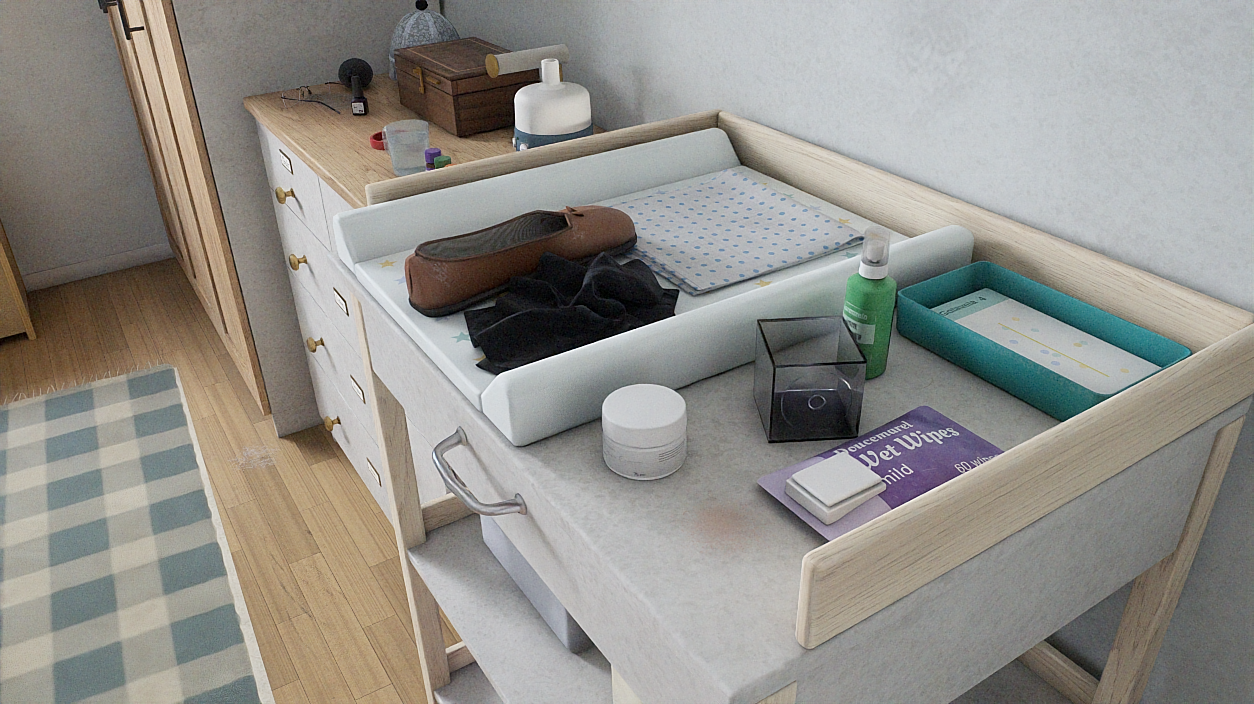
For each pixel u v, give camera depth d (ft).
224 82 6.520
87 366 8.967
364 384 5.944
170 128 7.584
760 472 2.537
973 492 2.089
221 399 8.416
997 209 3.490
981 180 3.512
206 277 8.432
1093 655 3.705
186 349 9.203
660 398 2.551
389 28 6.975
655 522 2.374
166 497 7.209
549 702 3.759
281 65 6.676
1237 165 2.723
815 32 4.009
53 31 9.533
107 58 9.898
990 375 2.856
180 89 6.478
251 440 7.865
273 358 7.569
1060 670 3.690
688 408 2.807
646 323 3.083
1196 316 2.827
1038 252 3.238
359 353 5.812
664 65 5.006
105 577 6.466
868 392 2.858
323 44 6.771
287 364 7.656
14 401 8.461
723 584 2.183
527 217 3.486
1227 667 3.214
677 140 4.309
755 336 2.964
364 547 6.711
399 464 4.315
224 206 6.871
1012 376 2.784
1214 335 2.796
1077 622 3.728
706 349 2.871
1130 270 2.978
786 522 2.362
